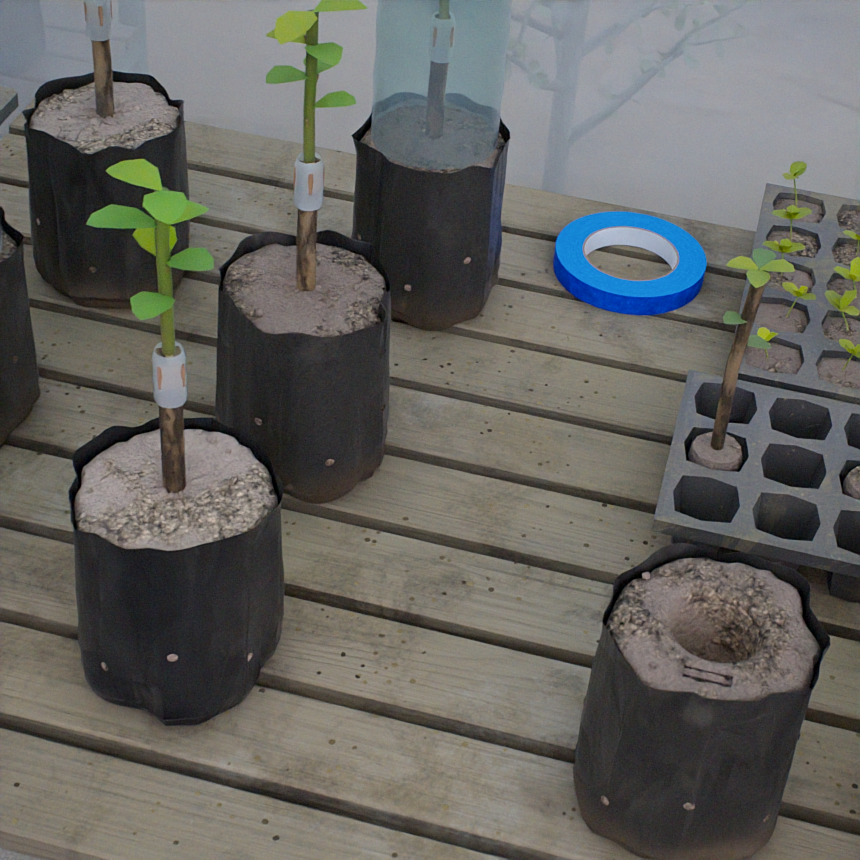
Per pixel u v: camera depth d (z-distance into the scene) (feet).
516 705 3.356
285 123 5.329
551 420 4.054
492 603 3.570
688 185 5.082
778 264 3.431
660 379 4.205
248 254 3.701
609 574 3.677
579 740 3.090
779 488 3.667
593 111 5.002
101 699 3.302
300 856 3.050
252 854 3.047
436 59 3.970
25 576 3.545
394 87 5.143
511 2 4.857
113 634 3.113
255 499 3.082
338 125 5.283
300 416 3.581
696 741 2.817
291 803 3.142
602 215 4.664
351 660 3.421
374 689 3.365
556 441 3.994
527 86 5.010
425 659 3.436
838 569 3.523
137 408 3.991
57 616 3.464
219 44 5.210
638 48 4.838
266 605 3.224
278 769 3.197
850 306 4.100
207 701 3.199
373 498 3.800
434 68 3.996
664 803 2.938
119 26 5.263
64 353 4.135
